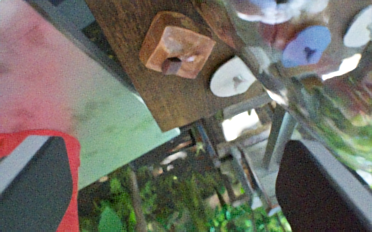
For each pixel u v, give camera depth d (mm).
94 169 579
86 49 338
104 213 2422
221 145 1021
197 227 2799
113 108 435
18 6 259
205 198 3697
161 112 373
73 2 851
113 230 2429
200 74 335
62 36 301
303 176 61
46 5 300
